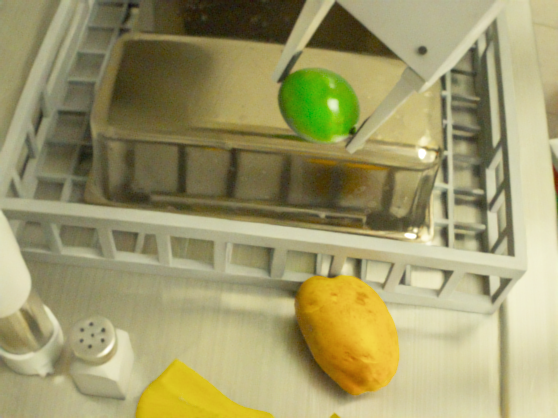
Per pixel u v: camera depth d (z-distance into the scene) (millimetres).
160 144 654
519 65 900
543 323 758
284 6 761
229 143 654
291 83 533
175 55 674
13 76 786
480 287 779
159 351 701
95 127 642
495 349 754
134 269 722
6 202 628
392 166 675
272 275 720
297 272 730
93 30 835
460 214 812
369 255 672
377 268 770
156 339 705
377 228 762
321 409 703
